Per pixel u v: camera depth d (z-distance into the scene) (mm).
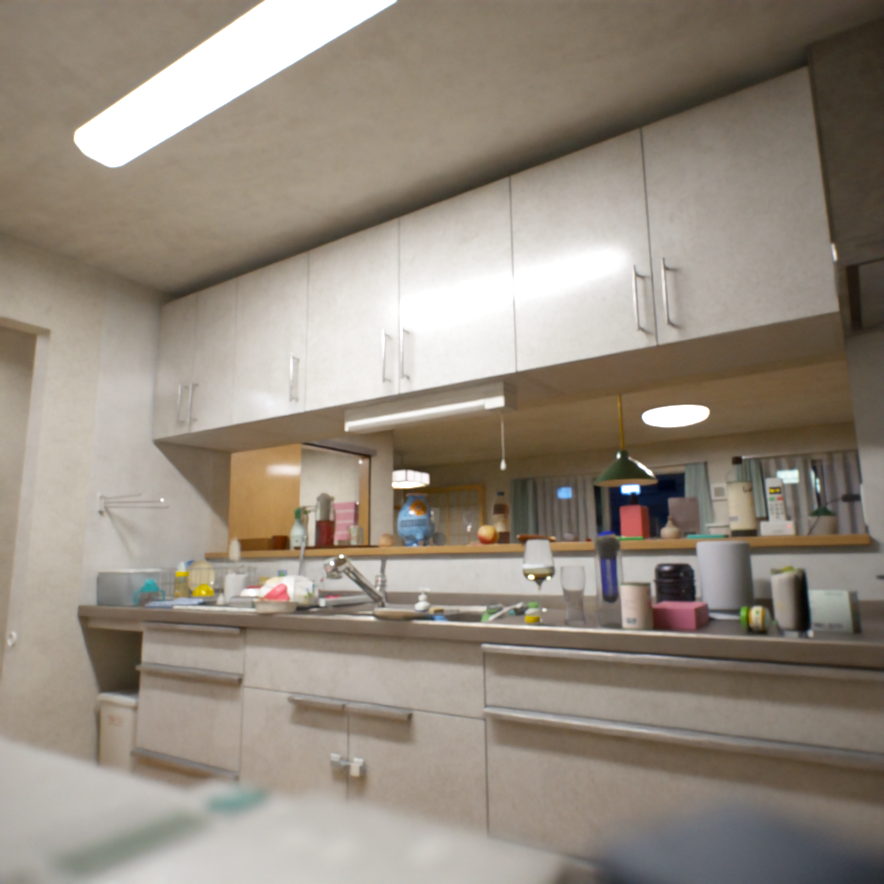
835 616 1465
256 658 2190
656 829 127
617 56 1801
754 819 131
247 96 1935
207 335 3026
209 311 3045
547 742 1598
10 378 3741
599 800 1510
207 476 3412
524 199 2168
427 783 1764
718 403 5894
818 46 1750
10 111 1985
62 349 2855
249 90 1911
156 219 2618
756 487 7016
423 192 2452
